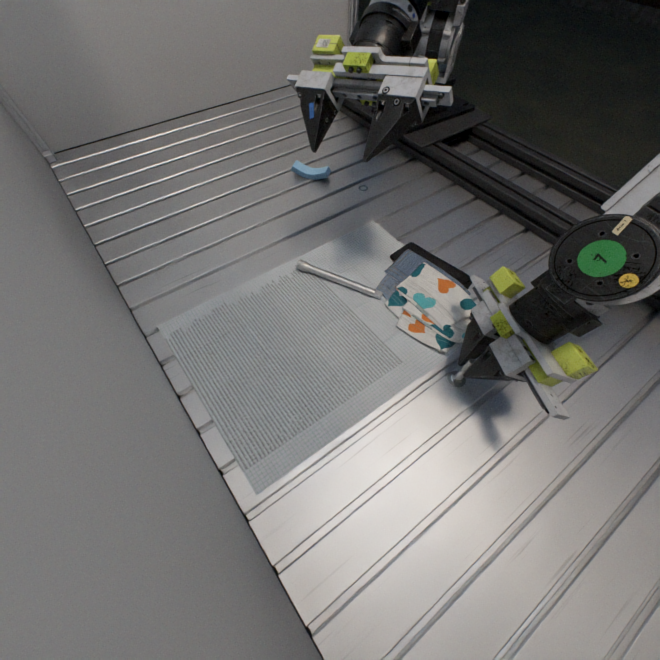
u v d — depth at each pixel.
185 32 0.725
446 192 0.679
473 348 0.393
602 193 0.623
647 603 0.336
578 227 0.230
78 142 0.755
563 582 0.344
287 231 0.611
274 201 0.658
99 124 0.753
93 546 0.126
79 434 0.165
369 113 0.762
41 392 0.158
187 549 0.195
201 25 0.732
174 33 0.715
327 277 0.538
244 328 0.495
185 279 0.546
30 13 0.584
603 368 0.465
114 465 0.178
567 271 0.237
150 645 0.121
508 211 0.631
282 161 0.733
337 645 0.308
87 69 0.677
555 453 0.403
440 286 0.505
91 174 0.701
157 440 0.263
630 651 0.308
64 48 0.638
